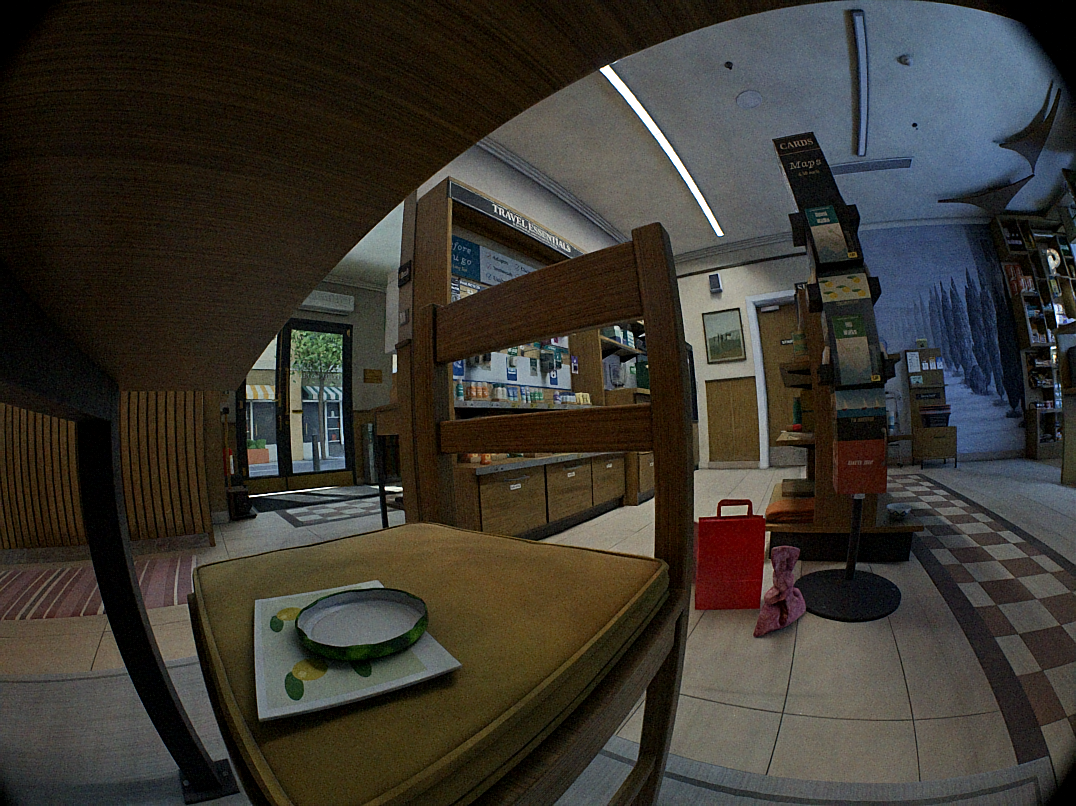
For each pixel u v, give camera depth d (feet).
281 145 0.279
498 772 0.407
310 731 0.360
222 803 0.853
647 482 9.332
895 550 3.169
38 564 2.339
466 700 0.479
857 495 2.848
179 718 0.952
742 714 1.773
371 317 16.424
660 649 0.967
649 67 5.114
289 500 11.315
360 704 0.439
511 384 8.125
